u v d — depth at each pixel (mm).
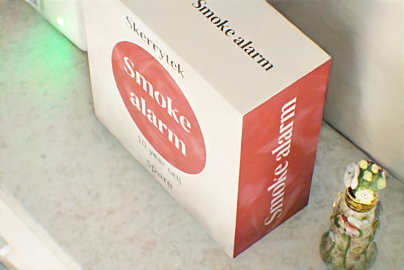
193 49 493
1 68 650
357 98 591
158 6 510
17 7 681
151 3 511
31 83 643
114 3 518
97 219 585
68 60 654
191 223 584
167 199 593
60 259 585
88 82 643
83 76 646
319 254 572
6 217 922
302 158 543
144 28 505
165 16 506
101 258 570
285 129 508
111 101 591
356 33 557
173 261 569
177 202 592
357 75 578
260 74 485
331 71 596
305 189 573
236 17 506
